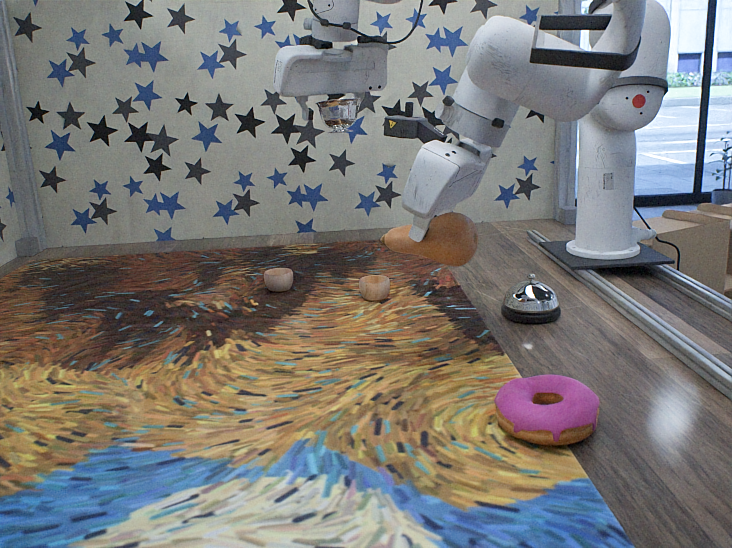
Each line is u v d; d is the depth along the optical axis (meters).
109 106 1.490
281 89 1.083
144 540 0.526
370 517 0.541
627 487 0.563
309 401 0.745
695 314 0.945
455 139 1.549
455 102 0.768
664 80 1.011
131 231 1.569
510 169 1.574
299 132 1.527
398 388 0.765
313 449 0.647
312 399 0.749
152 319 1.037
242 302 1.097
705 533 0.501
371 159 1.552
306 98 1.120
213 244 1.517
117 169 1.529
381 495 0.569
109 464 0.637
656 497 0.548
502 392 0.667
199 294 1.151
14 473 0.628
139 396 0.777
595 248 1.162
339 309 1.040
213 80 1.487
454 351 0.860
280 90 1.085
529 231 1.400
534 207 1.602
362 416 0.706
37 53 1.452
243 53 1.474
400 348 0.879
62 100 1.482
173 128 1.511
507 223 1.578
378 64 1.140
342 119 1.108
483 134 0.752
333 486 0.586
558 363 0.811
